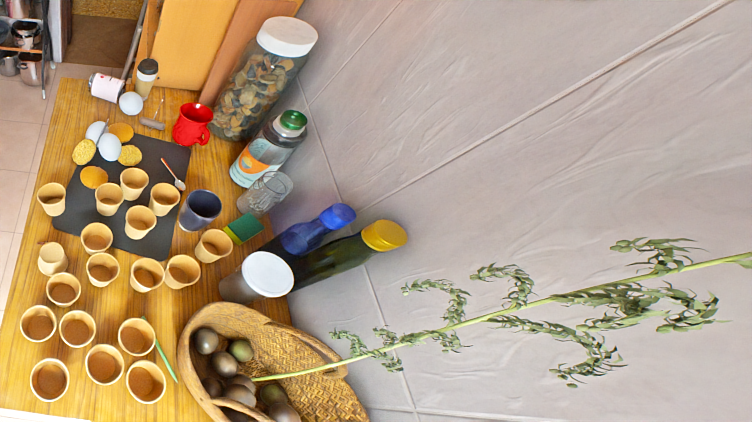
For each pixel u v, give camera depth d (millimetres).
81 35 2424
